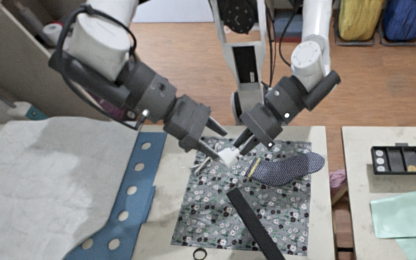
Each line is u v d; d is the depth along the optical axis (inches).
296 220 25.51
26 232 24.72
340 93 75.24
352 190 27.07
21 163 28.40
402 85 76.64
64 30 12.03
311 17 20.23
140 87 15.33
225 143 29.95
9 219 25.35
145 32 89.41
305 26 20.56
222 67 80.77
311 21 20.17
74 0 56.23
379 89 75.91
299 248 24.22
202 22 91.97
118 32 14.00
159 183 27.58
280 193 26.88
